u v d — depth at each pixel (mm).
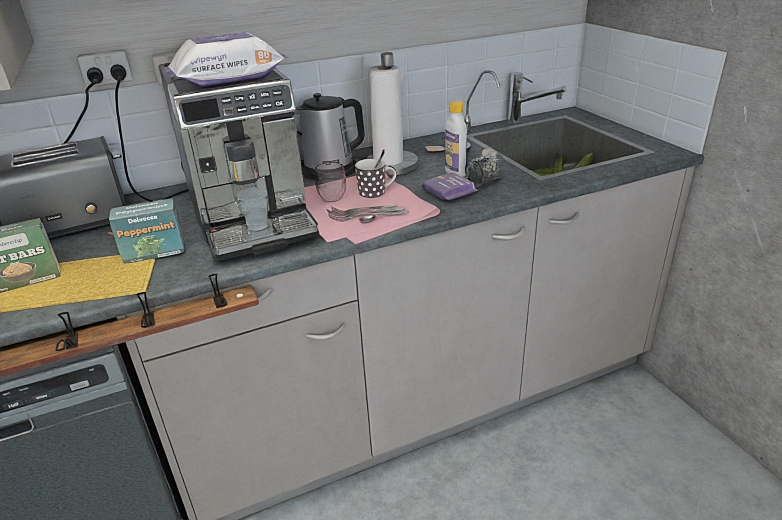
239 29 1648
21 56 1244
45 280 1313
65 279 1317
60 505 1351
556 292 1836
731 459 1903
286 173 1428
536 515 1760
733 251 1783
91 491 1369
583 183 1652
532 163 2187
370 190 1604
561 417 2087
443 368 1782
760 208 1667
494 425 2068
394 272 1529
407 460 1953
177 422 1463
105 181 1489
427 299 1622
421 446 1995
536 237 1686
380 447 1831
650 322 2134
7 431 1235
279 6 1664
